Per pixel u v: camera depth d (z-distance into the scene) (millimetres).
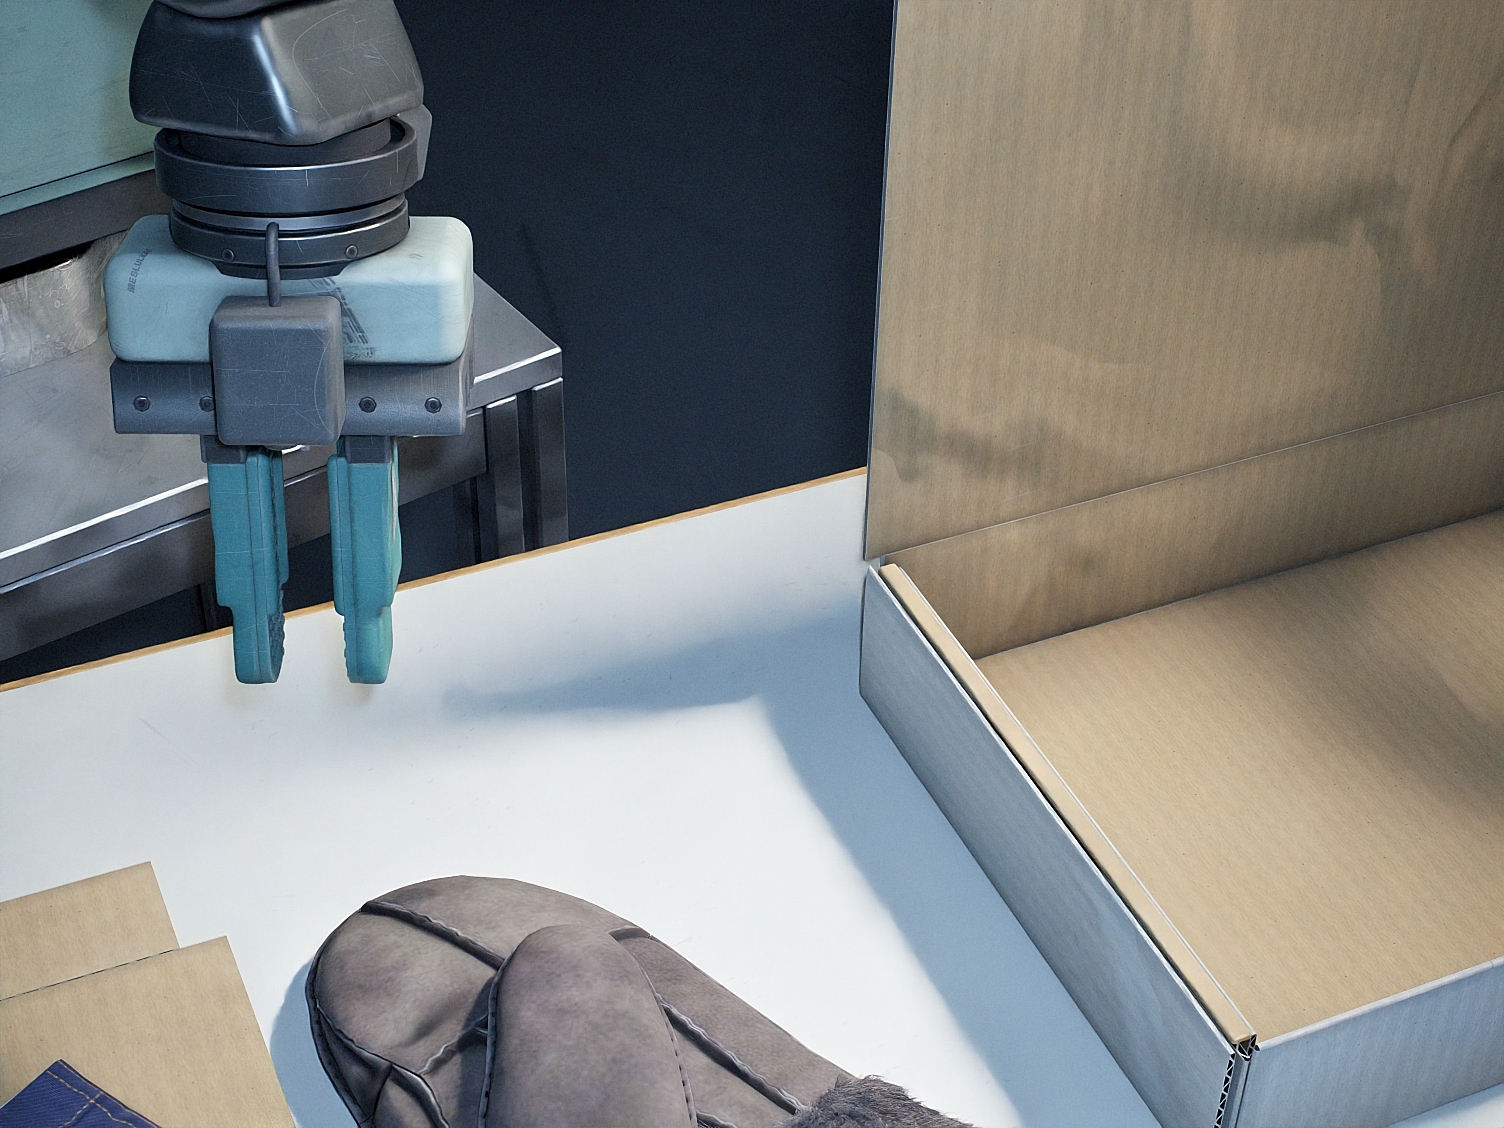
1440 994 750
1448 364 971
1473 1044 777
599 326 2769
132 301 652
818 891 867
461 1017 776
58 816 890
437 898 822
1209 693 947
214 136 637
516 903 820
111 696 940
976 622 948
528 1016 748
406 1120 755
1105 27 802
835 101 3187
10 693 941
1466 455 1009
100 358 1080
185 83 629
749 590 996
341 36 641
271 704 938
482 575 1001
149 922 846
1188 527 965
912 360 855
